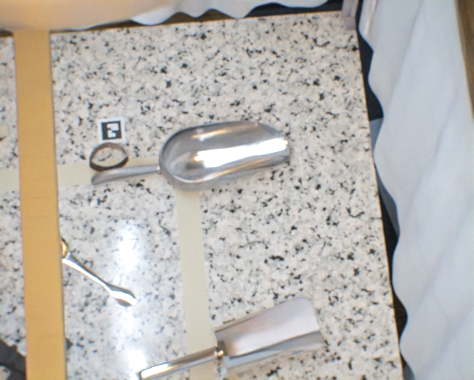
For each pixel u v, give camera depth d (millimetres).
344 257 2114
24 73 1289
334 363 2057
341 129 2187
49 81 1287
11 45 2232
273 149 2145
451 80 1594
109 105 2197
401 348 2054
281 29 2246
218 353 2001
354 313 2084
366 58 3104
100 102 2199
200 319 2078
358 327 2076
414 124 1863
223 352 1981
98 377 2046
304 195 2148
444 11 1572
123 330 2071
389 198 2988
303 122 2190
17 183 2150
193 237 2122
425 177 1799
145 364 2054
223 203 2142
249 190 2150
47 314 1210
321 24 2250
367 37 2226
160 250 2115
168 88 2208
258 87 2210
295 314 2072
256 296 2091
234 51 2232
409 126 1889
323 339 2060
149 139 2178
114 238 2121
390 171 2082
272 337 2068
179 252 2114
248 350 2061
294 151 2173
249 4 2231
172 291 2093
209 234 2124
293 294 2093
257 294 2092
